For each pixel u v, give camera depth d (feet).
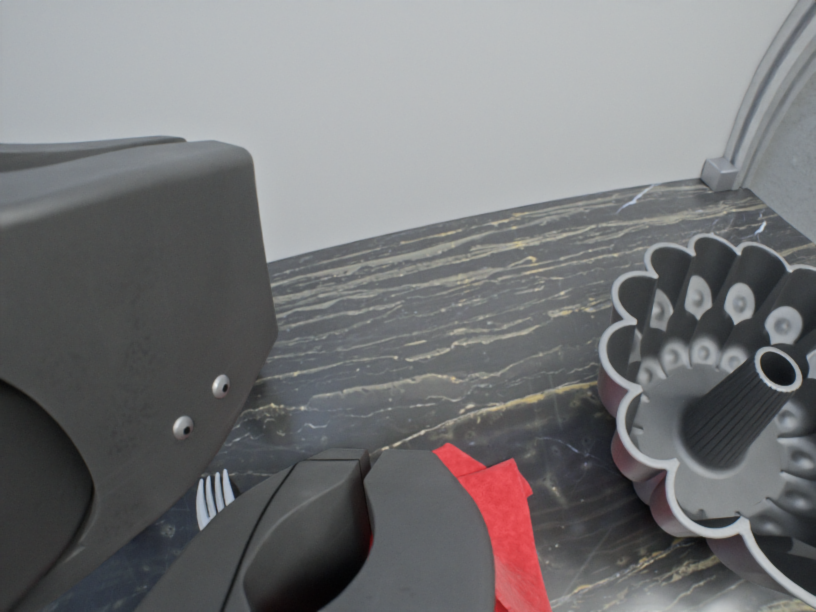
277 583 0.264
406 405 1.141
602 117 1.411
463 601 0.202
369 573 0.229
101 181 0.188
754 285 0.993
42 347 0.177
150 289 0.236
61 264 0.175
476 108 1.309
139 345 0.237
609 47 1.202
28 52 0.846
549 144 1.463
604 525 0.862
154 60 0.944
